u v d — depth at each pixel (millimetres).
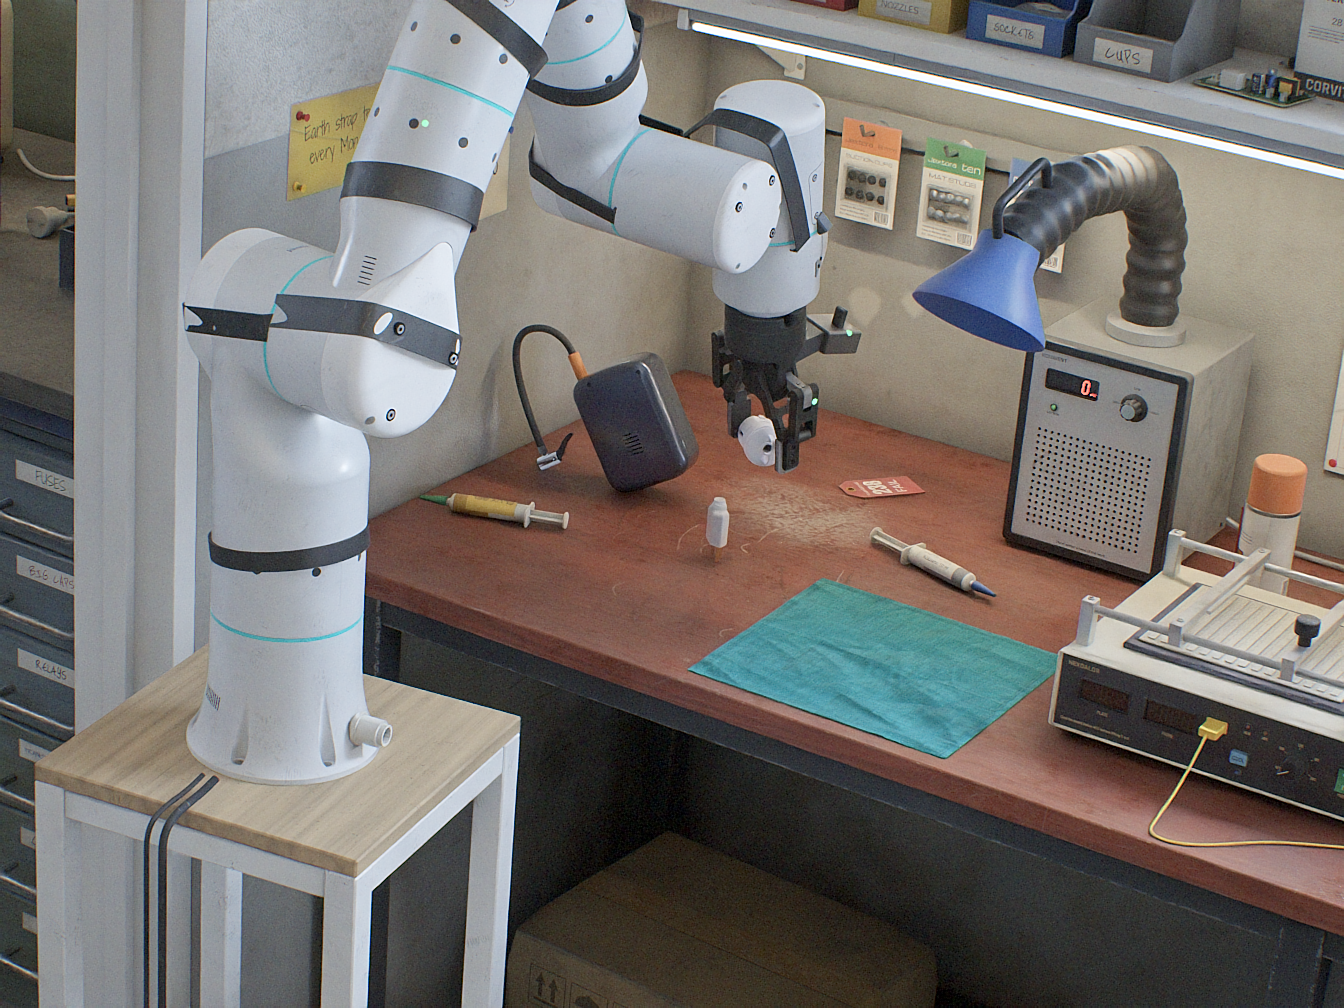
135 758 2330
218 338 2216
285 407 2232
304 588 2265
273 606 2267
